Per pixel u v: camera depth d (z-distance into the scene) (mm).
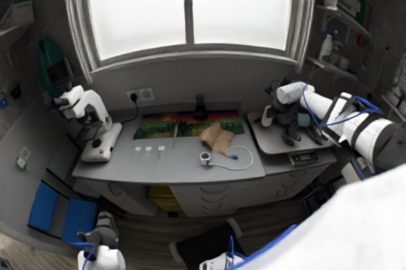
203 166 579
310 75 684
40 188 514
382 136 89
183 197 715
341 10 251
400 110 256
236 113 832
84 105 472
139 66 644
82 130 534
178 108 842
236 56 618
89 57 551
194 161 597
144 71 669
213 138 660
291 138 744
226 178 536
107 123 669
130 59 646
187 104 825
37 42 327
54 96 622
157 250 948
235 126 749
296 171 668
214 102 832
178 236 1059
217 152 629
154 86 741
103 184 614
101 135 652
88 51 529
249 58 624
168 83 736
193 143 670
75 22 367
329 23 417
